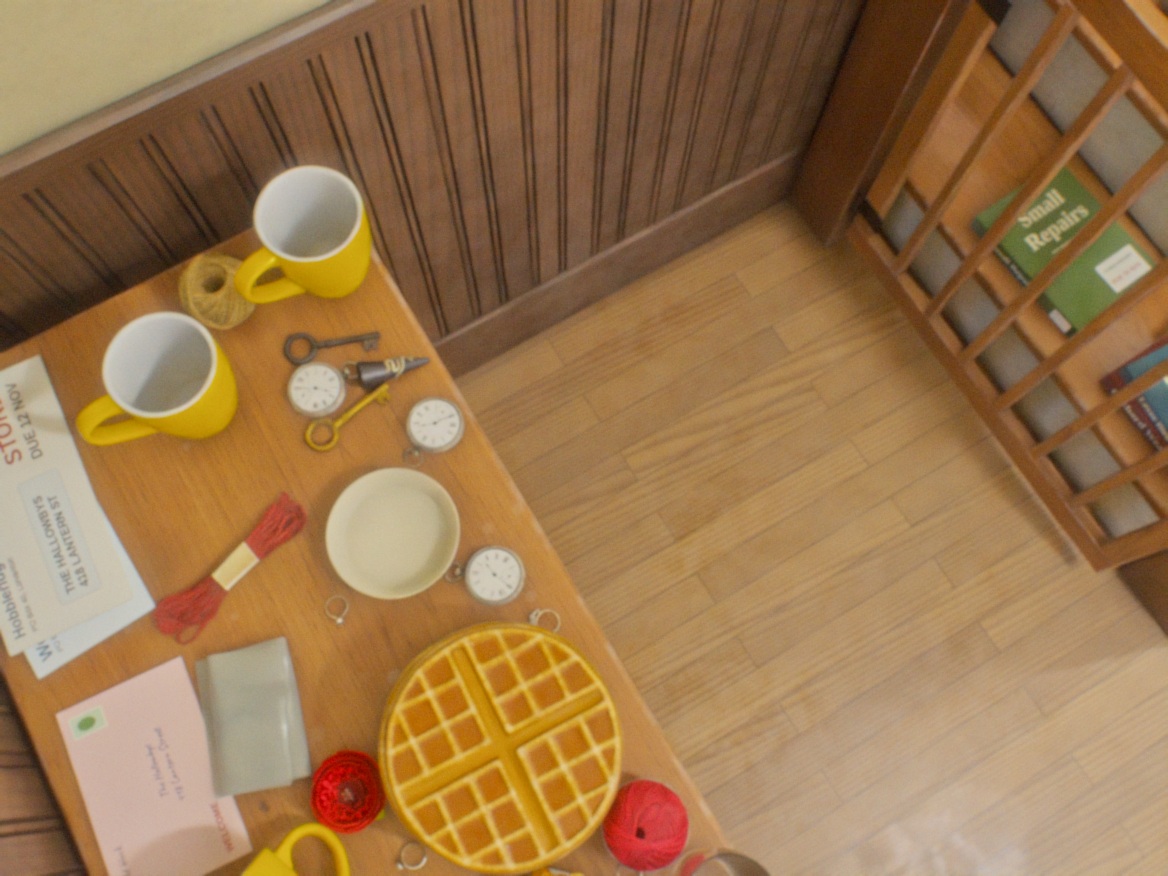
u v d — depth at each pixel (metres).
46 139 0.851
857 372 1.778
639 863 0.786
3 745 0.836
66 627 0.879
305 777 0.853
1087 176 1.668
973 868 1.551
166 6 0.813
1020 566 1.685
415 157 1.149
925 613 1.660
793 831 1.562
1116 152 1.611
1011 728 1.611
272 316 0.971
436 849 0.770
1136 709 1.622
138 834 0.836
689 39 1.244
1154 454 1.365
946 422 1.754
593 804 0.782
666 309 1.806
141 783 0.847
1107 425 1.546
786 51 1.403
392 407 0.947
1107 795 1.585
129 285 1.071
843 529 1.698
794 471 1.725
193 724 0.861
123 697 0.866
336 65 0.956
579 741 0.795
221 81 0.886
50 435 0.928
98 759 0.852
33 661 0.873
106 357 0.842
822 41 1.437
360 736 0.863
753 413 1.753
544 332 1.790
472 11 0.994
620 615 1.651
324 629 0.888
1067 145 1.222
